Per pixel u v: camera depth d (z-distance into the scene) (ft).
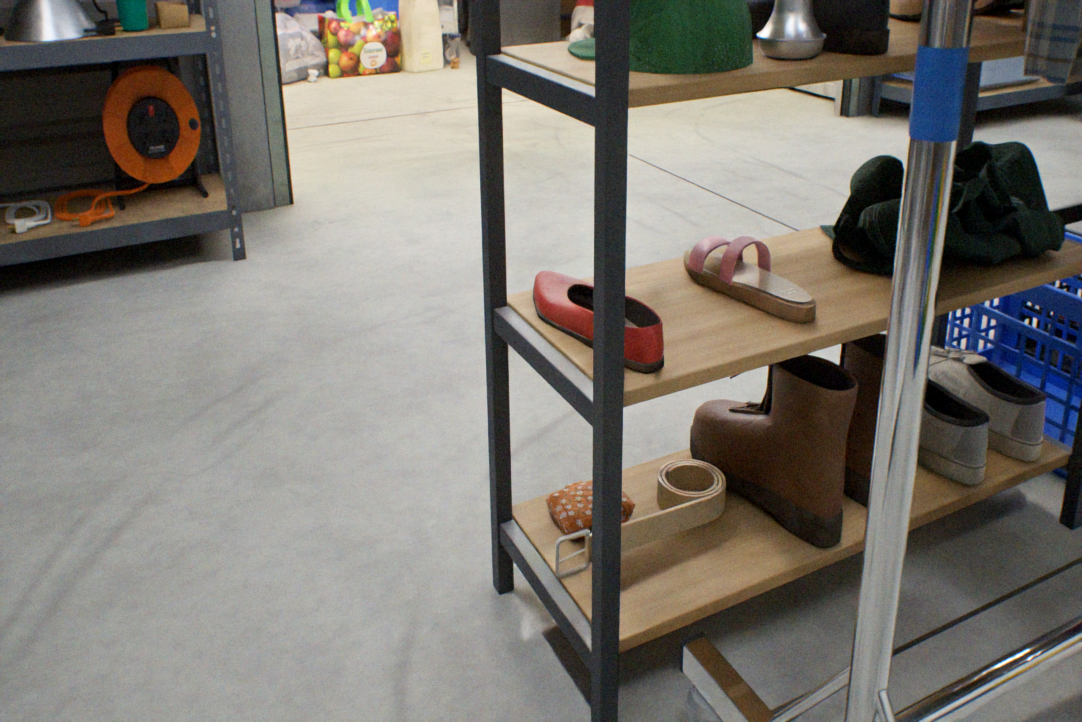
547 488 5.204
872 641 2.391
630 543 4.061
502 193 3.852
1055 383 6.062
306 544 4.785
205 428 5.832
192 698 3.881
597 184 2.966
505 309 3.966
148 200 8.574
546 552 4.091
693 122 13.170
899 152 11.568
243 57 9.298
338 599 4.412
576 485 4.359
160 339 7.001
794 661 4.024
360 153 11.858
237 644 4.156
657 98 3.019
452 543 4.778
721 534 4.188
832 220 9.271
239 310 7.467
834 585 4.456
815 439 3.965
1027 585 4.430
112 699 3.882
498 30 3.651
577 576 3.946
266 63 9.430
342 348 6.825
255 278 8.079
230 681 3.962
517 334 3.772
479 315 7.320
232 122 9.416
